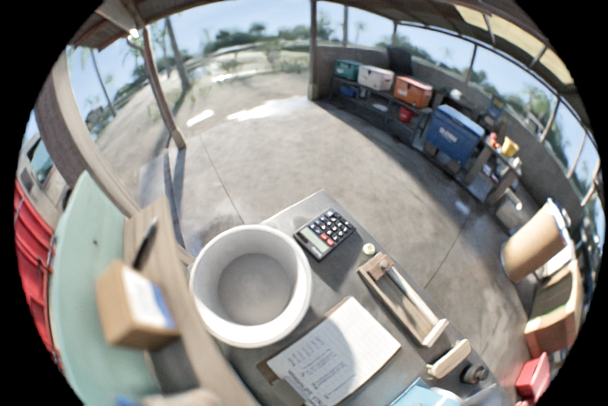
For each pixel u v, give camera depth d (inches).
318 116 111.69
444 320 14.34
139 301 4.85
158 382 4.20
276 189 71.76
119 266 4.78
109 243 7.11
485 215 64.75
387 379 12.63
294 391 11.96
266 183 73.77
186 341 6.14
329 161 82.29
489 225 61.15
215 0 38.99
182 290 7.71
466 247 55.36
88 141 6.45
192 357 5.69
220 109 128.94
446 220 63.18
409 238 58.78
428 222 62.69
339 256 21.56
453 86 103.43
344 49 106.95
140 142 111.47
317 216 24.10
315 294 18.88
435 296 45.87
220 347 14.48
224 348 14.71
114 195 10.35
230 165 81.41
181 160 86.73
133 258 8.41
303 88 154.00
